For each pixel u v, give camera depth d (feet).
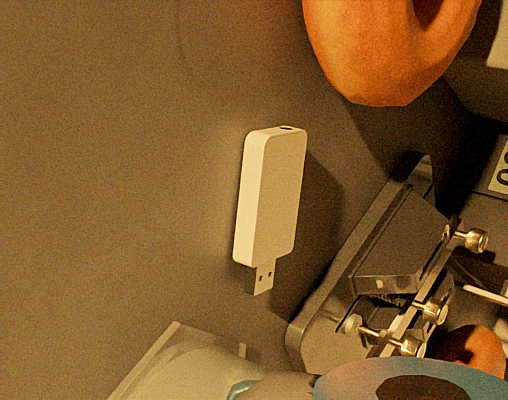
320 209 1.068
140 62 0.702
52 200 0.662
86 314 0.737
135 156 0.731
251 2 0.812
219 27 0.780
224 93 0.817
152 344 0.837
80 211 0.693
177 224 0.814
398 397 0.240
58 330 0.712
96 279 0.735
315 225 1.069
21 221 0.641
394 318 1.244
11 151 0.613
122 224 0.743
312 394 0.246
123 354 0.800
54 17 0.611
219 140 0.833
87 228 0.706
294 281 1.064
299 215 1.024
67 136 0.656
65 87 0.639
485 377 0.261
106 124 0.689
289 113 0.933
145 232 0.774
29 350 0.689
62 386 0.738
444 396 0.242
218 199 0.862
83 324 0.738
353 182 1.129
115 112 0.694
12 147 0.613
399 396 0.241
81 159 0.676
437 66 0.952
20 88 0.603
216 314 0.925
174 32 0.728
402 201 1.218
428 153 1.337
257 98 0.869
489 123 1.454
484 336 1.646
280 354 1.091
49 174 0.651
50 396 0.728
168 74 0.737
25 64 0.601
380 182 1.207
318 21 0.839
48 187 0.654
